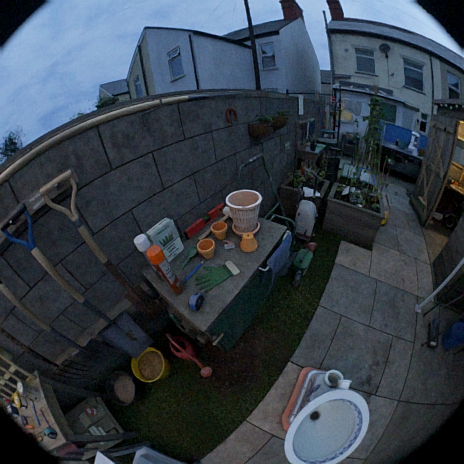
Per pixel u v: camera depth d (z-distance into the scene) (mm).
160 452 388
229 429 635
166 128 777
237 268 877
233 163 1314
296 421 391
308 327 1204
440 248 1327
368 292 1300
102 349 685
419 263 1321
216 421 689
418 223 1827
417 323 844
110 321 712
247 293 941
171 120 778
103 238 700
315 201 1931
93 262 679
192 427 650
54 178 423
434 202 1419
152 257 609
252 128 1279
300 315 1305
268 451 451
